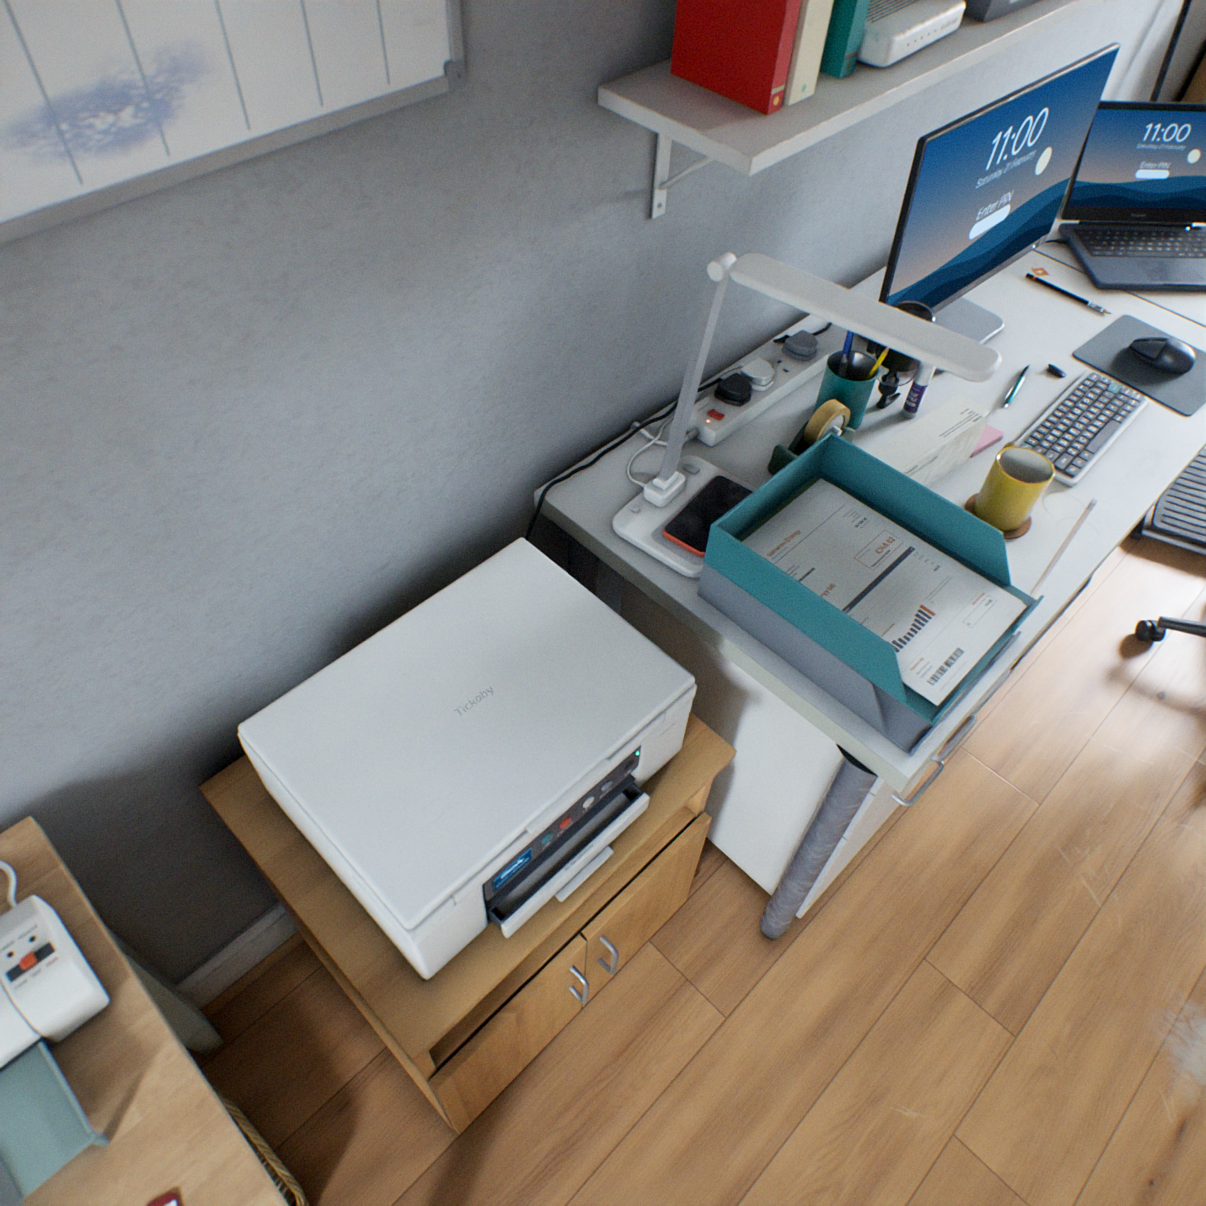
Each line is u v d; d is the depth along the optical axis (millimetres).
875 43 1021
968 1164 1441
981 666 1058
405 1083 1482
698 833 1361
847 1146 1450
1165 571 2268
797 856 1394
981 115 1225
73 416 779
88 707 982
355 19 744
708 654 1377
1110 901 1723
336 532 1104
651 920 1504
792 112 961
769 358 1485
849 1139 1456
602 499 1312
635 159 1099
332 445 1015
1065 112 1398
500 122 922
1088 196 1815
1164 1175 1442
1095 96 1442
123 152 677
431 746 988
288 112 749
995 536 1112
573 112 984
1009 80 1717
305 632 1172
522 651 1073
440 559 1294
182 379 833
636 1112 1469
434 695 1029
